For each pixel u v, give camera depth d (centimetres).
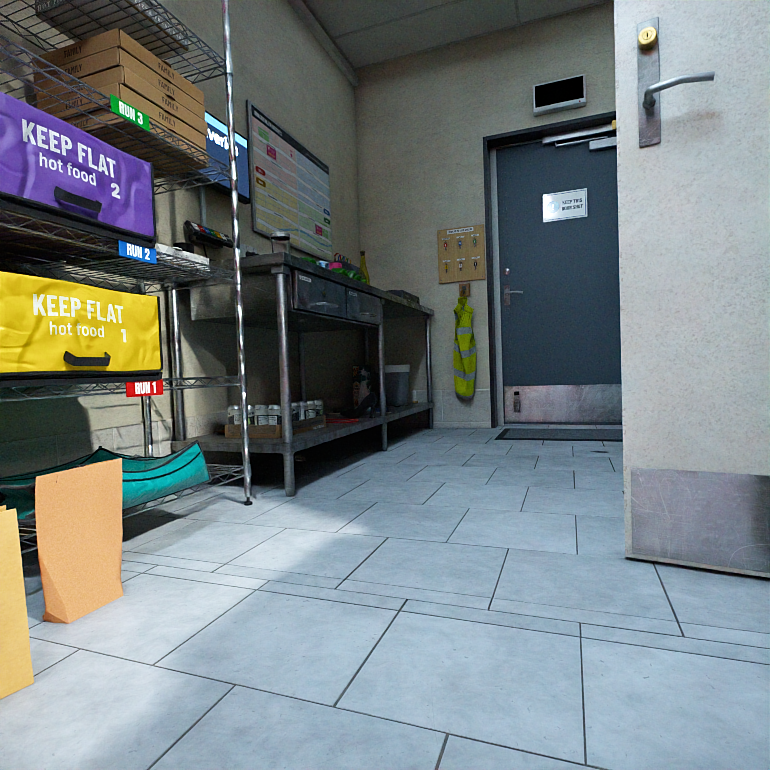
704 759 56.5
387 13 329.0
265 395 266.8
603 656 76.9
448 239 368.0
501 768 56.2
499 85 351.6
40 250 133.6
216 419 228.4
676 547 107.8
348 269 312.9
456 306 356.5
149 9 146.7
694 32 101.9
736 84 98.7
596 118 330.3
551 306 360.2
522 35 344.7
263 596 101.9
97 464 102.8
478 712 65.5
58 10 142.4
